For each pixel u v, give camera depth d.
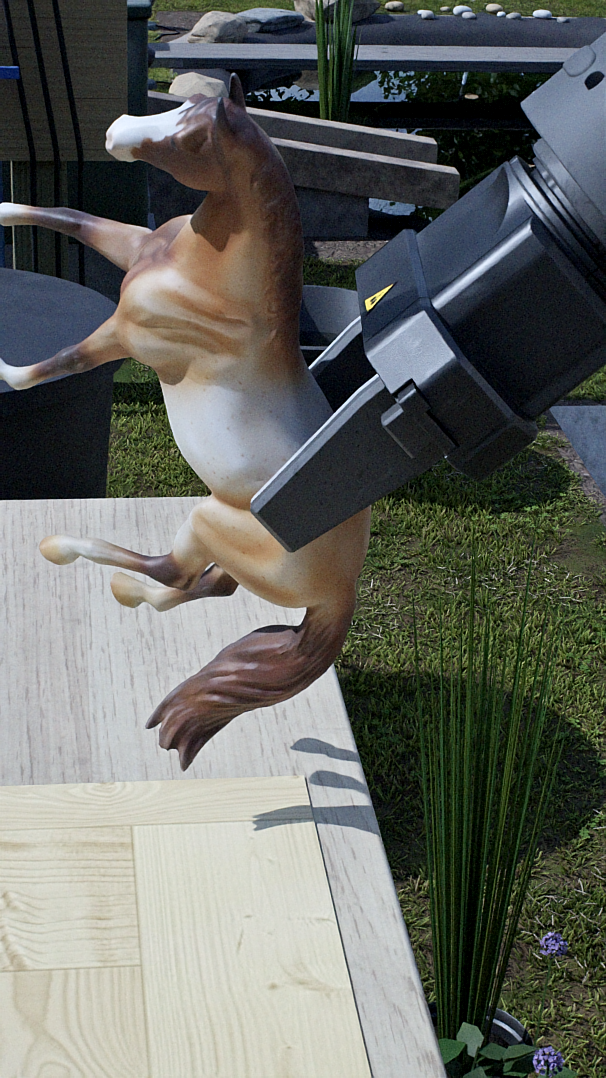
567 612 2.764
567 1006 1.969
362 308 0.605
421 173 4.375
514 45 6.867
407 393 0.554
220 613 0.839
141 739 0.742
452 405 0.558
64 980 0.608
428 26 6.871
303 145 4.341
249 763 0.729
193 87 5.498
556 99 0.569
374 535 2.975
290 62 6.052
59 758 0.728
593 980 2.005
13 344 2.050
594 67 0.565
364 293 0.617
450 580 2.844
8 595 0.847
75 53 3.161
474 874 1.644
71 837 0.679
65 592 0.851
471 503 3.078
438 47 6.290
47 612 0.834
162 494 3.078
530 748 1.568
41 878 0.657
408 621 2.722
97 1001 0.599
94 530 0.910
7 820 0.687
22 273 2.301
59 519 0.920
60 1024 0.589
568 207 0.572
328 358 0.644
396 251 0.628
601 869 2.191
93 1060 0.574
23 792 0.704
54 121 3.205
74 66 3.170
